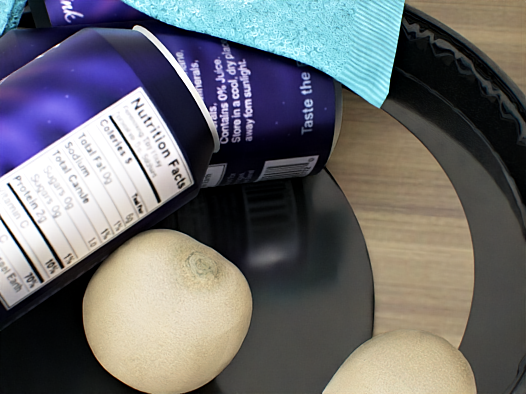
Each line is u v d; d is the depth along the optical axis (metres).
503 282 0.413
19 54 0.386
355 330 0.398
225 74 0.400
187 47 0.401
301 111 0.408
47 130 0.328
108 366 0.355
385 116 0.474
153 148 0.335
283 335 0.392
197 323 0.338
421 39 0.474
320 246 0.424
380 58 0.417
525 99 0.435
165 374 0.348
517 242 0.425
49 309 0.387
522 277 0.414
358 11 0.420
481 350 0.394
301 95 0.407
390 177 0.452
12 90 0.338
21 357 0.372
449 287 0.414
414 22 0.475
